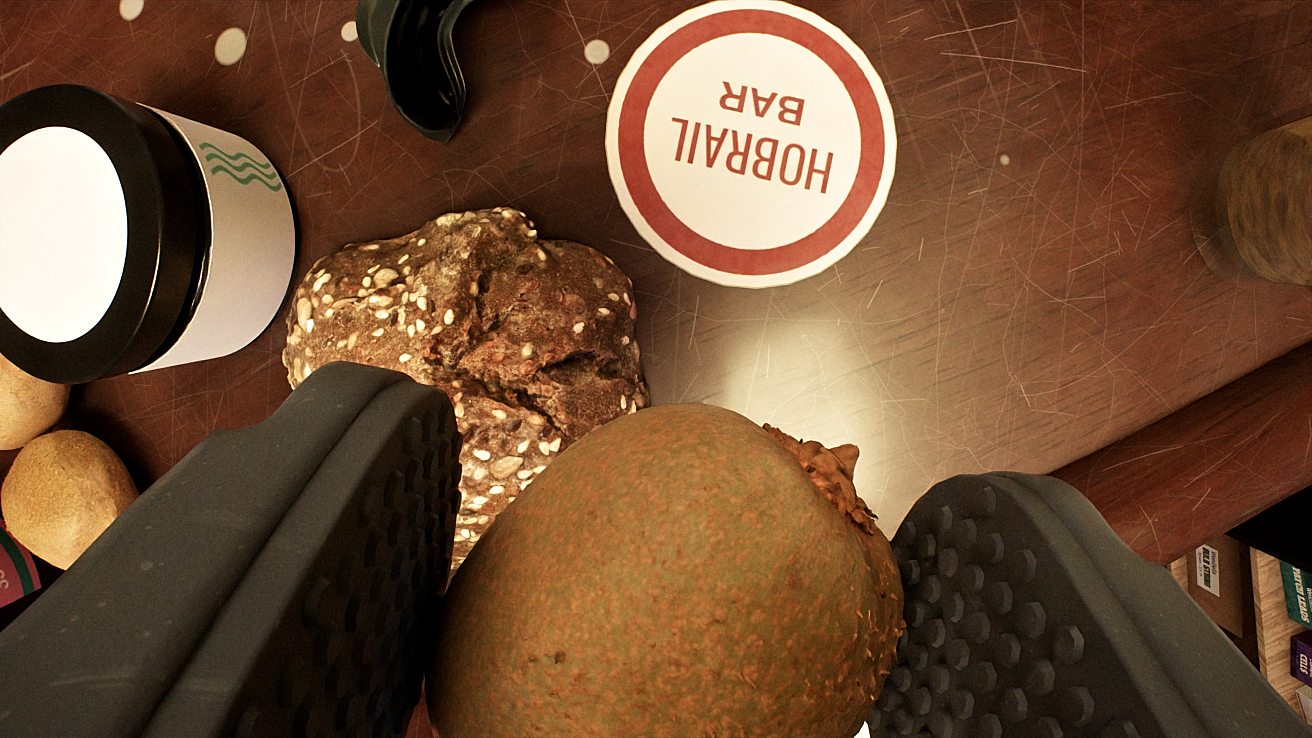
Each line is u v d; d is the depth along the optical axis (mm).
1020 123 186
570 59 185
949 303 193
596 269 179
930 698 56
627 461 54
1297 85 183
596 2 183
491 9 183
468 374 159
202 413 198
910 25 183
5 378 157
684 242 189
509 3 182
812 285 193
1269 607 981
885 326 194
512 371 157
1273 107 184
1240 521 184
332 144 187
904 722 59
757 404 197
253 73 184
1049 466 200
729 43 182
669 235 189
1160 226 190
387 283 168
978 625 51
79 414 198
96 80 183
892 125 185
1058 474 197
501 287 166
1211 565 1164
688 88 183
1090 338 194
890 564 61
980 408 197
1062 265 192
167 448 199
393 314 160
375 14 157
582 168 189
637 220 188
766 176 187
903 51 184
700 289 193
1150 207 189
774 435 61
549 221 190
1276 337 194
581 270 177
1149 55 183
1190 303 193
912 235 191
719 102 184
